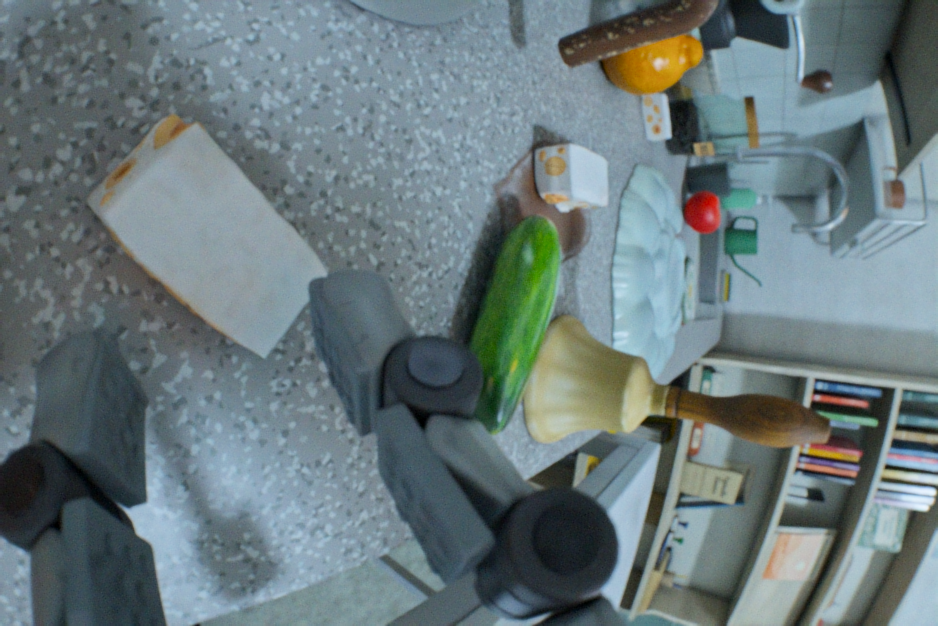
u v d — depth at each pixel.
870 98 0.452
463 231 0.159
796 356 1.117
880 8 0.245
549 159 0.185
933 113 0.235
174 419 0.082
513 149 0.181
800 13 0.341
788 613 0.878
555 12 0.207
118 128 0.064
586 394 0.196
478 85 0.158
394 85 0.125
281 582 0.104
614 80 0.262
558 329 0.214
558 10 0.210
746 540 1.155
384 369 0.050
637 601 1.136
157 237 0.059
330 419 0.119
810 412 0.134
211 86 0.080
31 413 0.053
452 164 0.150
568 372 0.201
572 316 0.235
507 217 0.181
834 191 0.899
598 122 0.258
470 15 0.149
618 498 0.266
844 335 0.988
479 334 0.152
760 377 1.202
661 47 0.220
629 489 0.286
